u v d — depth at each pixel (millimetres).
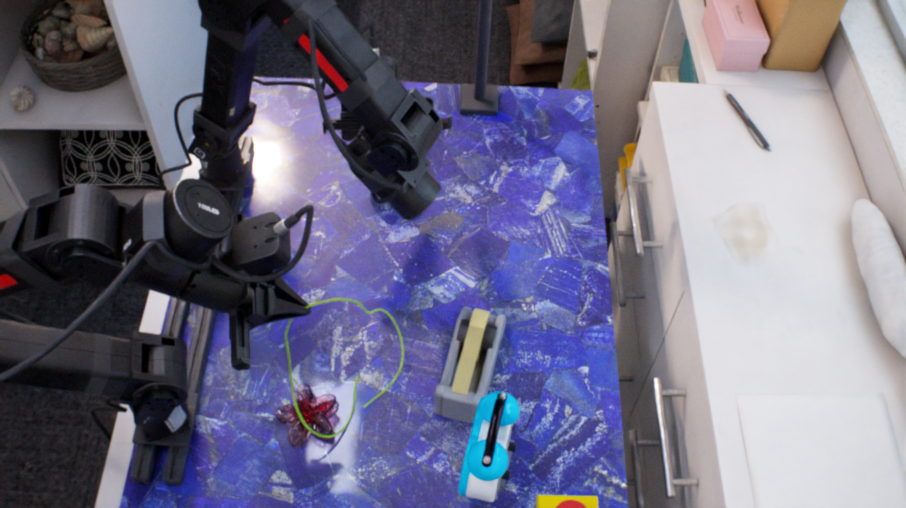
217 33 992
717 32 1404
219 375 1097
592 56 2052
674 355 1235
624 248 1602
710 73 1416
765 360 1094
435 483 1024
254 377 1098
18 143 1947
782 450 1019
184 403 1011
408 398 1090
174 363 936
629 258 1556
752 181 1277
